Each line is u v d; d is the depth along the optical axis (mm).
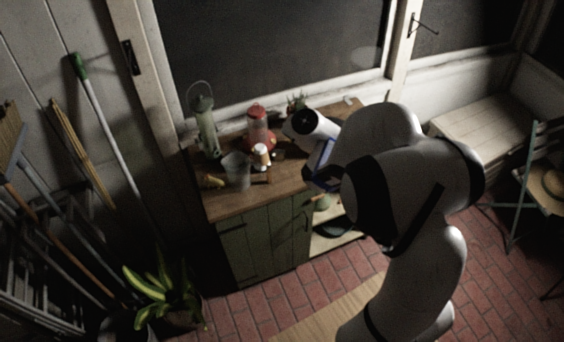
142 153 1341
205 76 3196
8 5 733
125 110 1167
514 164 2019
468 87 1973
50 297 1398
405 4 1308
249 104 1429
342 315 912
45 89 966
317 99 1512
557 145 1511
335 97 1525
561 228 1764
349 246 1904
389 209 384
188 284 1374
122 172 1364
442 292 384
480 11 1609
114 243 1668
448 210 407
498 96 2033
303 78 1495
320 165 774
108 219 1524
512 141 1726
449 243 374
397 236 404
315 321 904
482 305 1582
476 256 1792
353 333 532
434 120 1865
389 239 394
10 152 774
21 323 1114
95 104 1044
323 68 1498
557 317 1460
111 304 1656
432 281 375
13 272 1164
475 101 2134
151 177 1455
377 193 384
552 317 1466
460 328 1513
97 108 1056
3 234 941
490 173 1836
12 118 819
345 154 584
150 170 1424
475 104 1968
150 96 1147
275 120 1465
